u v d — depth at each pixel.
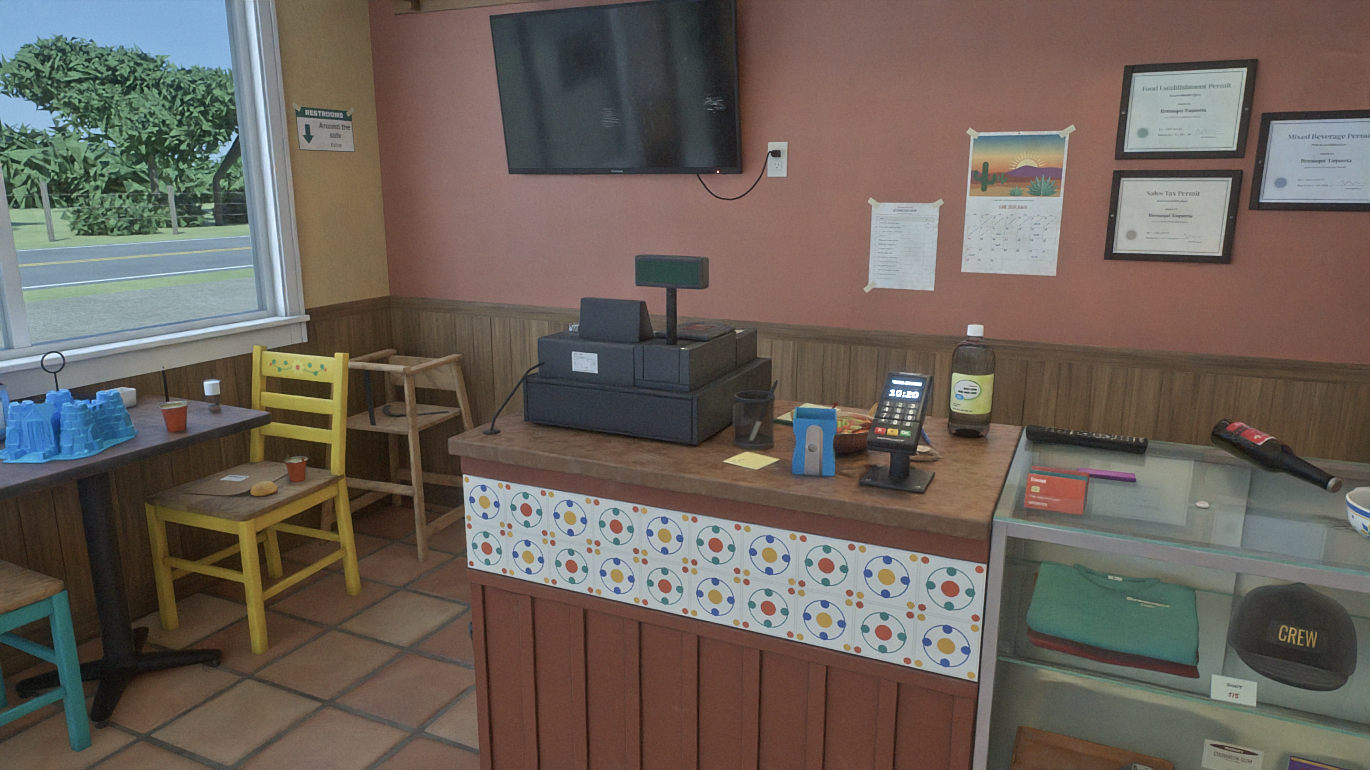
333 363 3.005
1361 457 2.493
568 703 1.848
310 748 2.297
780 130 3.009
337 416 2.998
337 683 2.591
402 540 3.622
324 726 2.389
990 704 1.455
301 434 3.070
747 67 3.014
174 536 3.071
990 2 2.662
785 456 1.688
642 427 1.784
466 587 3.199
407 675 2.633
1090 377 2.749
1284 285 2.491
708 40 2.940
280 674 2.638
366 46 3.644
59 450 2.258
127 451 2.285
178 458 3.057
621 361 1.797
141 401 2.797
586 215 3.394
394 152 3.725
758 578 1.588
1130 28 2.524
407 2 3.465
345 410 3.013
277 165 3.295
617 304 1.831
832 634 1.548
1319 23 2.344
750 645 1.618
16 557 2.622
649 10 2.991
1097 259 2.677
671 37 2.990
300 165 3.403
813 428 1.553
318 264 3.525
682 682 1.705
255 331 3.276
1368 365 2.444
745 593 1.606
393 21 3.594
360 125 3.654
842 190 2.961
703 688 1.696
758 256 3.133
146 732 2.372
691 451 1.719
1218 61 2.437
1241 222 2.504
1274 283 2.500
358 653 2.754
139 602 2.976
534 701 1.877
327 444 3.501
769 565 1.574
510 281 3.606
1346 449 2.504
